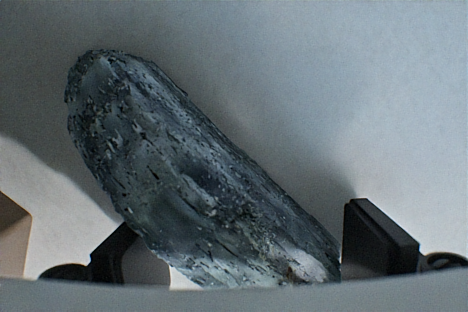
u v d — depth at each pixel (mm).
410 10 88
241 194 79
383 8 89
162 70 107
